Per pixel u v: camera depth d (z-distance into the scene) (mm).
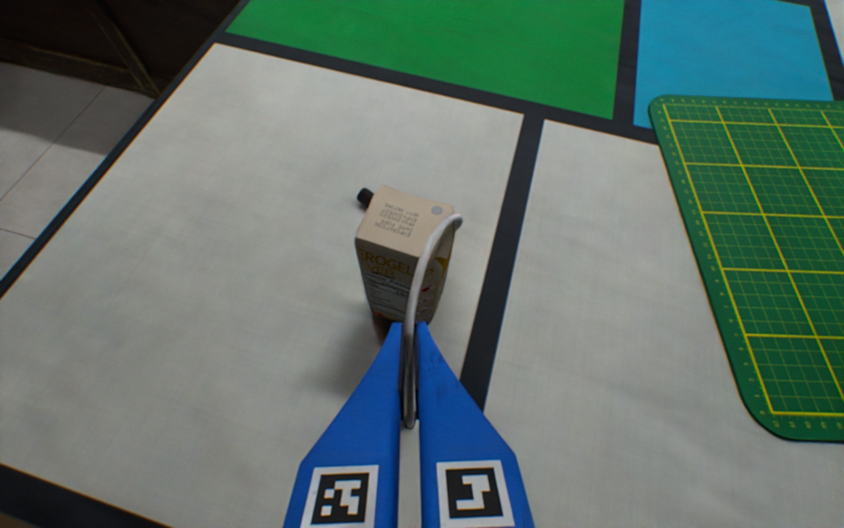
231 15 427
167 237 303
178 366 260
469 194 330
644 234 317
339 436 108
